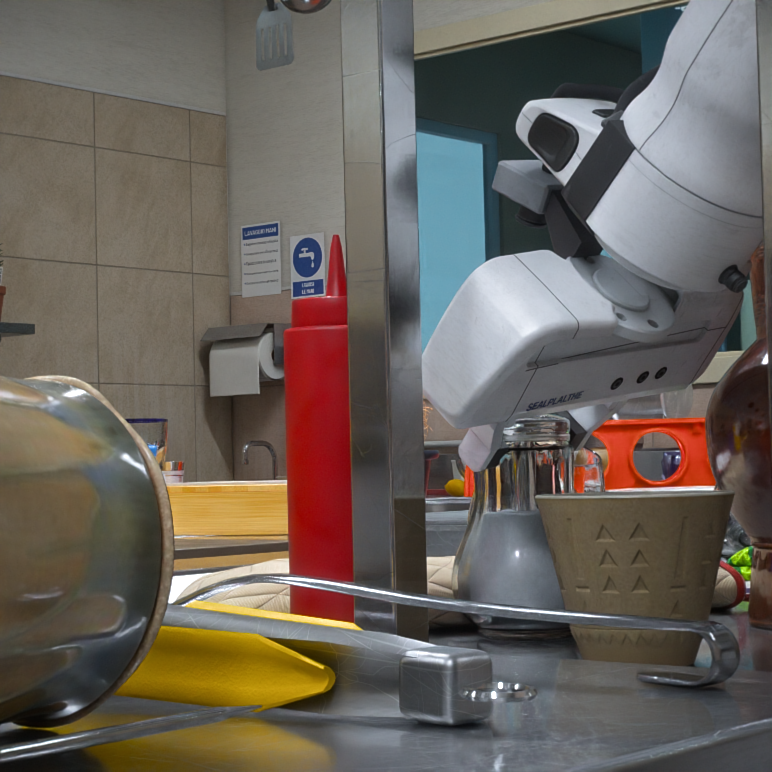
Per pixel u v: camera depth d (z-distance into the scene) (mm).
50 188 5497
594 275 897
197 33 6015
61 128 5541
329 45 5799
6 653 449
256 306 5980
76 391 506
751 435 940
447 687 495
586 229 908
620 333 877
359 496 814
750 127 800
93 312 5604
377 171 811
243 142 6044
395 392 807
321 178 5811
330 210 5784
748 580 1320
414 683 502
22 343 5388
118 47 5745
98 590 471
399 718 517
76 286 5557
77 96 5595
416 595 640
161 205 5844
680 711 517
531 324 829
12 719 484
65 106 5557
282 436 5893
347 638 552
